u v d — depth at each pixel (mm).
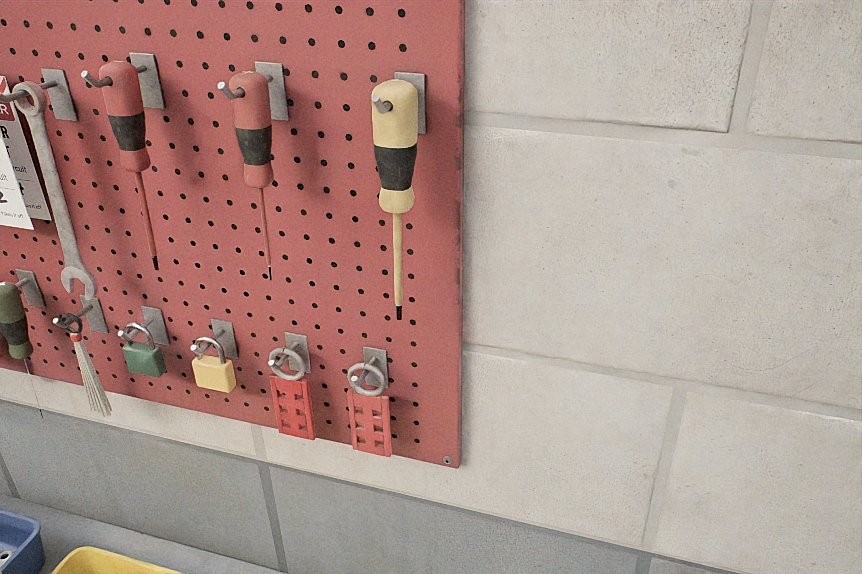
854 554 693
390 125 538
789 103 510
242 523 981
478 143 595
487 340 695
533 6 528
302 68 593
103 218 747
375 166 619
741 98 519
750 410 647
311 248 685
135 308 803
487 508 816
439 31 543
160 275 764
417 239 644
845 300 570
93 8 624
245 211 686
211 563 1021
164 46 622
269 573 1006
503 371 709
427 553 892
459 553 873
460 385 722
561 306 651
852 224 539
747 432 659
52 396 964
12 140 708
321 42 576
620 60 529
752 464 676
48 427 1004
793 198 542
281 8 571
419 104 575
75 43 648
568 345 670
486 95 573
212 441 908
